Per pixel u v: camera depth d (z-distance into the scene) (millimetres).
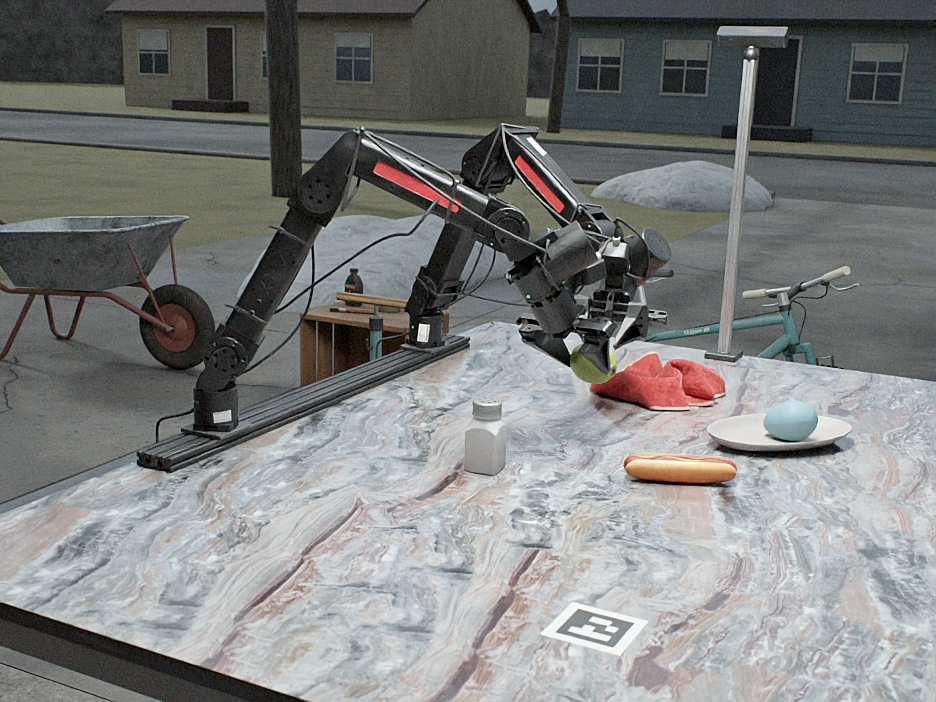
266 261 1536
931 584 1241
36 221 5287
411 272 6677
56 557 1235
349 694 983
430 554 1275
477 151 1934
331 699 975
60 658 1121
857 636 1118
